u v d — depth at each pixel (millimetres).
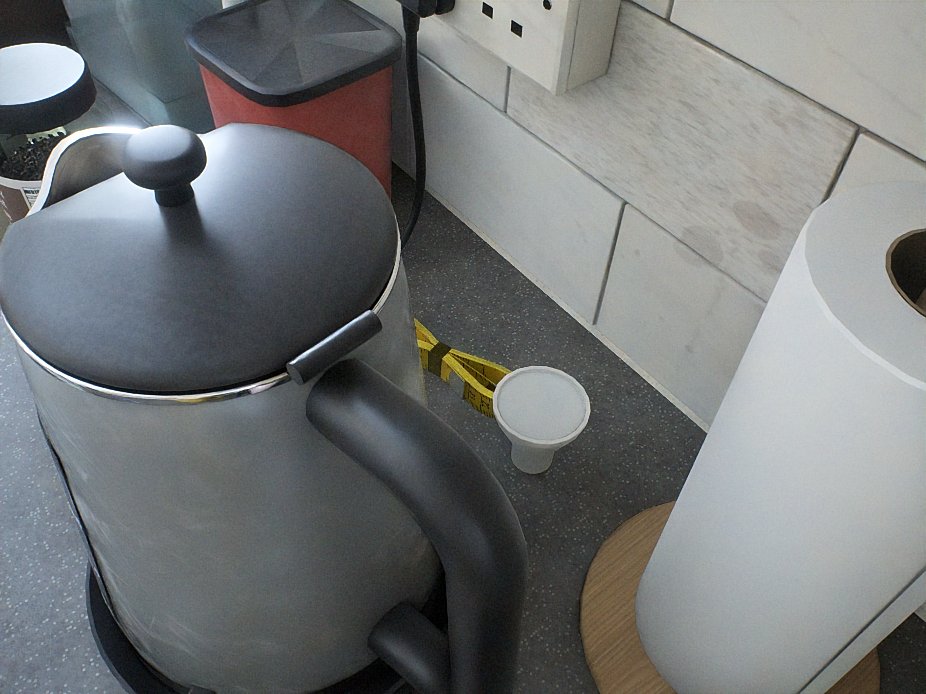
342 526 275
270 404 224
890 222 232
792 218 361
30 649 377
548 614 398
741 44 342
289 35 502
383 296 240
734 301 411
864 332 203
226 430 225
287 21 513
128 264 229
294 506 255
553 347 513
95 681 369
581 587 408
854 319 206
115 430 225
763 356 243
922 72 289
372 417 219
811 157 339
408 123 593
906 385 195
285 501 252
